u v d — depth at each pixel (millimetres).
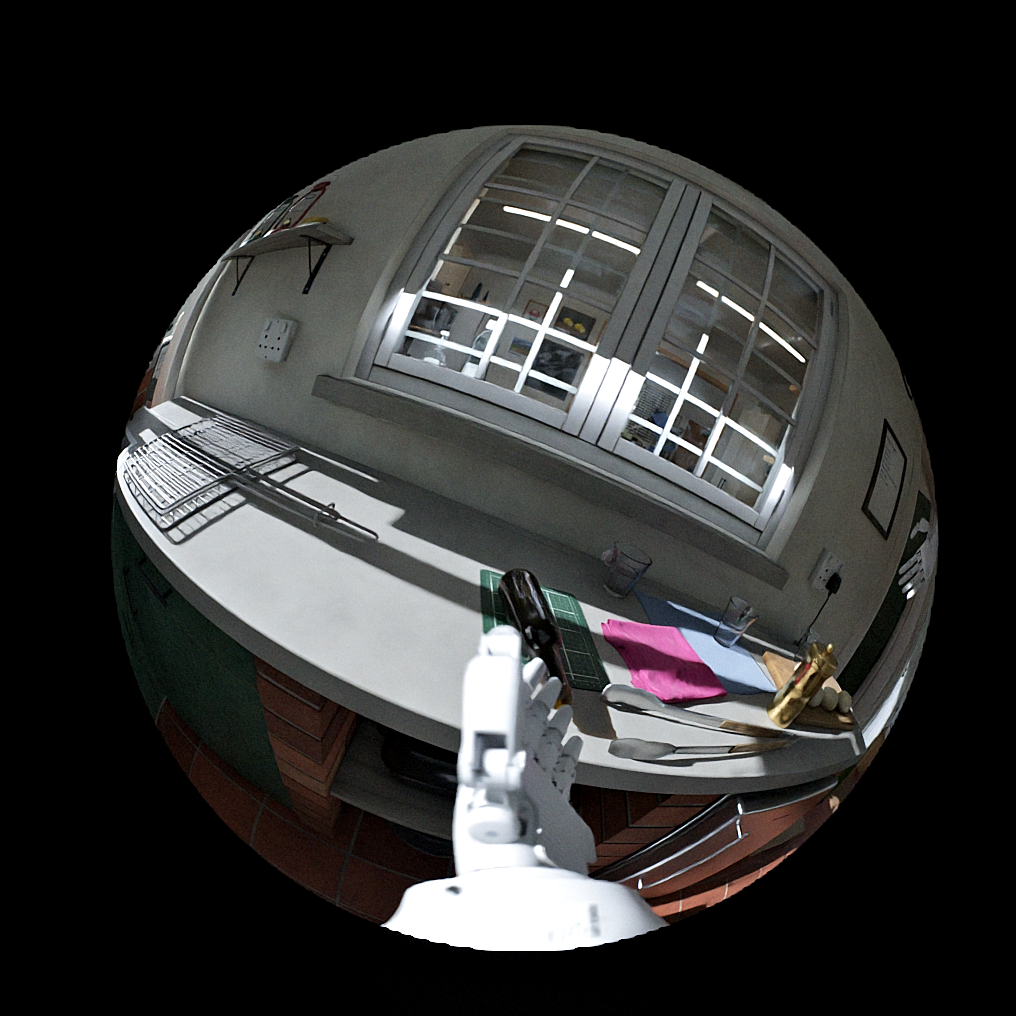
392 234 645
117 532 360
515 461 816
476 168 597
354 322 739
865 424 719
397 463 877
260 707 462
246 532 456
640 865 518
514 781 98
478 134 448
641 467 908
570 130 415
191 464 512
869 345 594
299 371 796
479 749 104
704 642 727
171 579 329
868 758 1328
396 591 509
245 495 532
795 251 572
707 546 857
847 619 965
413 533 672
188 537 370
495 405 875
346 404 785
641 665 565
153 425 529
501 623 539
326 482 705
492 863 86
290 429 854
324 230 508
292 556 468
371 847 744
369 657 385
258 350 733
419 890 67
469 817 95
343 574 489
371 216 622
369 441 860
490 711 112
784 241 567
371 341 823
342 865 614
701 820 483
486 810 96
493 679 119
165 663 505
